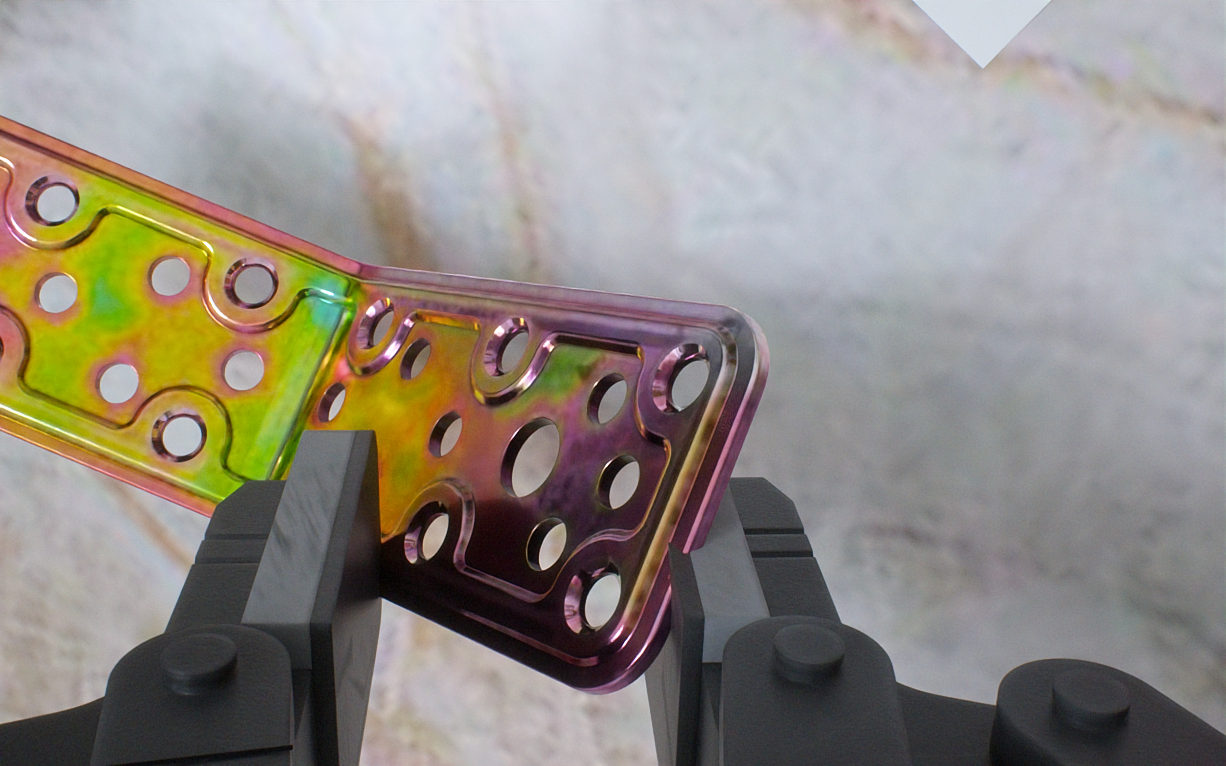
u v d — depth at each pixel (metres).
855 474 0.197
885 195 0.187
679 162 0.194
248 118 0.209
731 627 0.106
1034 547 0.193
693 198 0.194
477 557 0.132
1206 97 0.174
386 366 0.158
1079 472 0.189
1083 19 0.176
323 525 0.116
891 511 0.197
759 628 0.102
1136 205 0.179
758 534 0.126
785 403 0.198
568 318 0.137
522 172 0.200
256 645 0.098
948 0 0.180
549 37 0.194
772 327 0.196
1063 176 0.181
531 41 0.195
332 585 0.108
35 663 0.244
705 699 0.105
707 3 0.188
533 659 0.121
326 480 0.124
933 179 0.185
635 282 0.199
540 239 0.202
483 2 0.196
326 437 0.132
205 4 0.207
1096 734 0.092
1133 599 0.191
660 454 0.121
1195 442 0.184
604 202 0.198
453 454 0.142
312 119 0.207
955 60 0.181
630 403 0.126
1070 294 0.184
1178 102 0.175
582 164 0.197
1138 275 0.181
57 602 0.239
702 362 0.199
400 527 0.142
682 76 0.191
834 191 0.189
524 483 0.211
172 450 0.226
